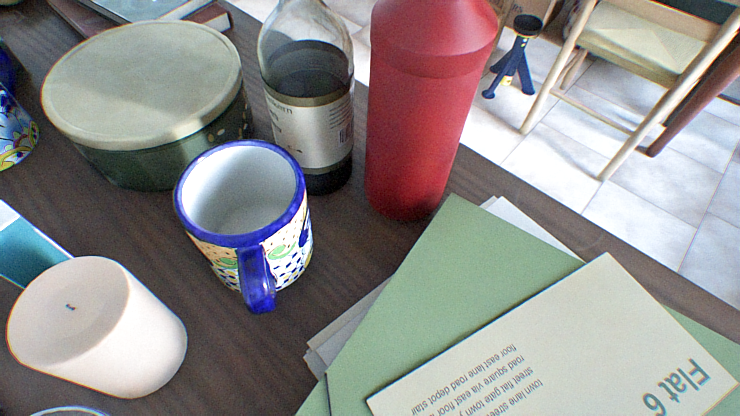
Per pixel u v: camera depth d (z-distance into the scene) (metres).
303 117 0.306
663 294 0.344
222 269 0.301
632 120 1.703
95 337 0.219
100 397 0.291
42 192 0.392
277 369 0.304
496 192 0.403
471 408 0.252
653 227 1.398
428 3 0.228
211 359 0.307
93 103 0.358
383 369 0.266
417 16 0.230
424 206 0.365
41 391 0.292
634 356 0.272
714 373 0.267
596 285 0.301
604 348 0.275
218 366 0.304
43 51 0.518
